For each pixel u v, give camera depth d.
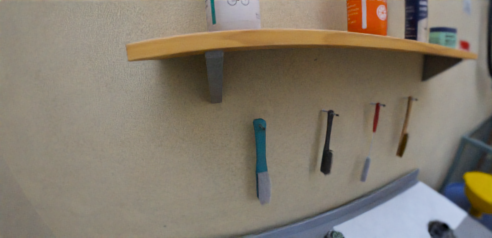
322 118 0.471
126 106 0.362
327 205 0.614
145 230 0.490
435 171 0.837
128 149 0.394
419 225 0.455
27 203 0.362
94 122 0.356
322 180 0.555
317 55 0.409
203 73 0.374
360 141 0.536
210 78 0.279
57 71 0.299
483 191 0.406
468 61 0.585
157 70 0.353
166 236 0.513
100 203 0.427
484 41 0.588
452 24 0.477
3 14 0.213
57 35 0.275
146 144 0.399
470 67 0.607
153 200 0.455
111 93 0.346
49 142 0.341
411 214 0.512
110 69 0.329
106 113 0.356
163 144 0.408
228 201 0.503
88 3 0.273
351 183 0.602
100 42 0.307
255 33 0.208
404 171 0.692
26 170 0.344
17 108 0.292
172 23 0.328
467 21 0.496
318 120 0.470
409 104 0.494
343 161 0.548
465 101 0.690
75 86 0.321
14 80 0.271
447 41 0.343
